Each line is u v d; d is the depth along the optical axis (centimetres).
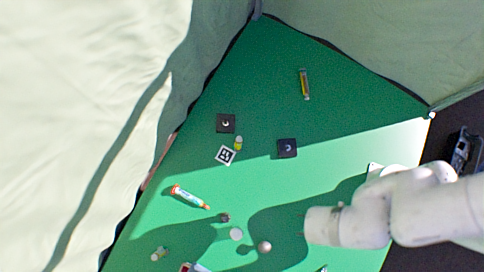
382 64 78.3
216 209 69.3
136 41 35.9
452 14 51.2
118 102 40.0
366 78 82.7
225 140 74.2
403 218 34.3
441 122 179.7
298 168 73.7
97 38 28.8
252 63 80.8
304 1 72.6
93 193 44.9
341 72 82.5
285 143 73.3
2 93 19.6
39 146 26.9
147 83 46.4
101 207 49.2
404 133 78.9
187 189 70.1
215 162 72.5
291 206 70.9
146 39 37.7
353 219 42.6
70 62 25.9
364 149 76.5
